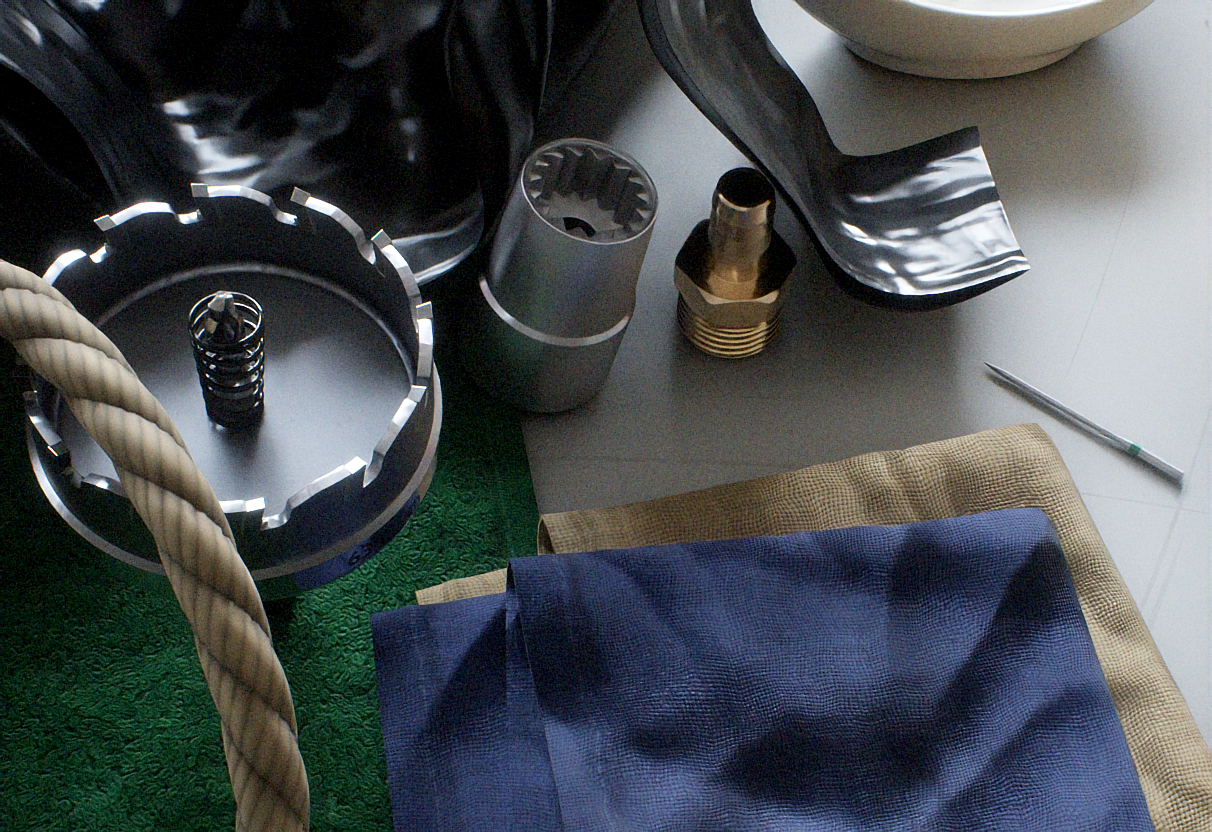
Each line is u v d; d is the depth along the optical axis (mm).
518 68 442
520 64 442
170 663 411
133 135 449
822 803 400
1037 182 495
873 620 419
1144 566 443
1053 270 482
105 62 459
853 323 470
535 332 430
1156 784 408
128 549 357
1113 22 499
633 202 426
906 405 460
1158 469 456
